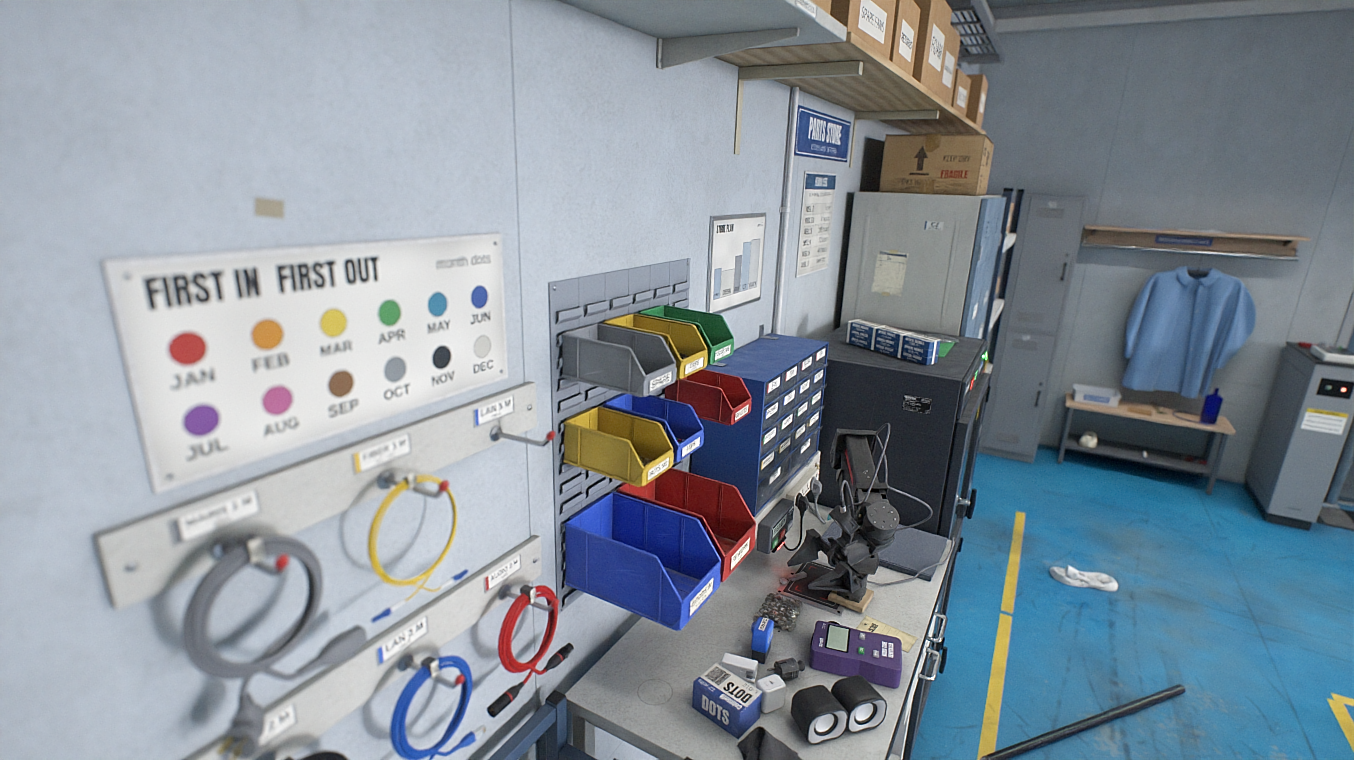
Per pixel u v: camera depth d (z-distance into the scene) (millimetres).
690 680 1257
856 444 1529
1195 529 3746
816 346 1750
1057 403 4809
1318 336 4006
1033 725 2331
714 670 1203
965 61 3488
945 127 2698
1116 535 3650
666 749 1103
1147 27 4058
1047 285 4267
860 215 2304
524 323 989
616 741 1498
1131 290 4421
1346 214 3818
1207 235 3984
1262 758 2226
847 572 1239
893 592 1551
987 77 4540
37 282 505
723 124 1430
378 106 724
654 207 1247
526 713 1170
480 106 846
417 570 890
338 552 778
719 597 1510
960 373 1762
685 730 1142
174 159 568
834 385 1872
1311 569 3379
